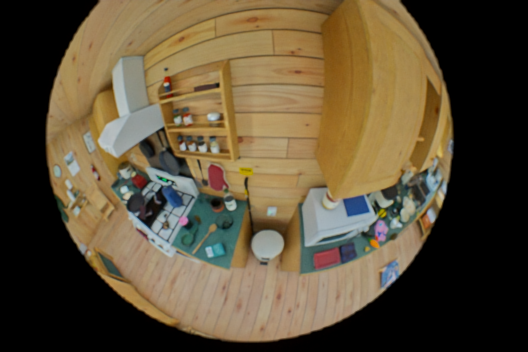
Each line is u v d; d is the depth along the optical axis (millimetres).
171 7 177
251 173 763
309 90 471
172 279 469
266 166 716
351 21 119
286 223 1073
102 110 441
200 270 734
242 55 452
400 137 166
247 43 420
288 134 593
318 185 724
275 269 778
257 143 652
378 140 207
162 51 467
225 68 436
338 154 346
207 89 472
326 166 440
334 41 253
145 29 226
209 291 460
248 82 509
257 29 378
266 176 756
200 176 898
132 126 385
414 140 133
